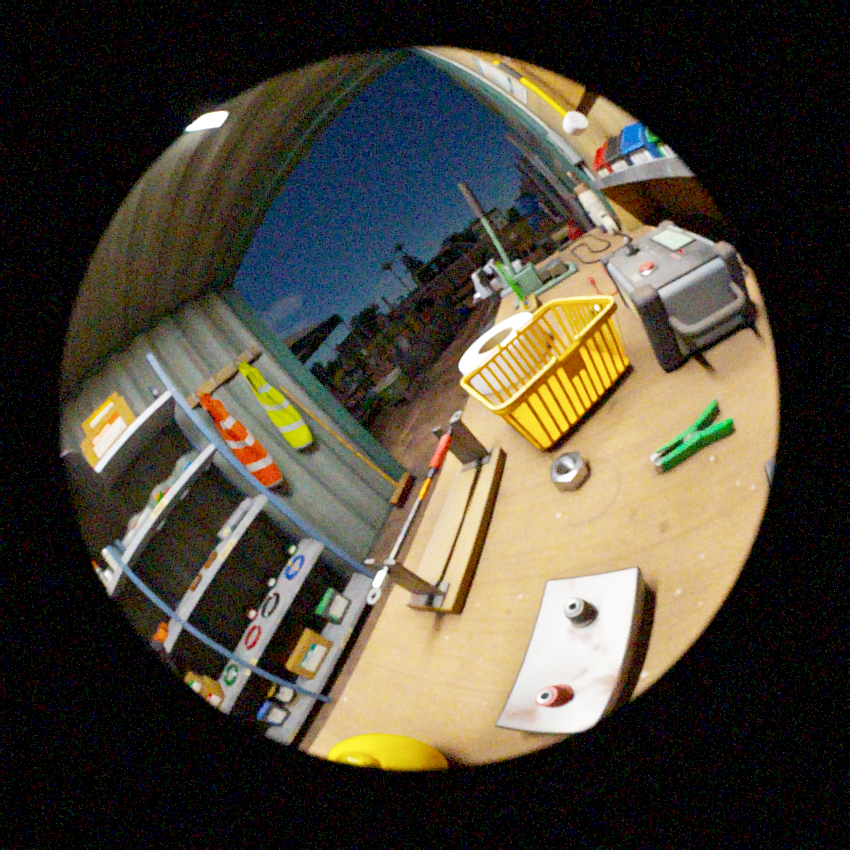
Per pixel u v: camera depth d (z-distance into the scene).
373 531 2.188
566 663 0.092
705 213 0.246
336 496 2.122
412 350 6.031
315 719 0.873
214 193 1.059
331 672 1.214
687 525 0.119
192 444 1.457
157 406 1.098
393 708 0.146
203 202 1.030
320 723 0.834
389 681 0.176
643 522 0.151
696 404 0.169
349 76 0.741
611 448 0.223
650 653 0.075
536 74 0.299
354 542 2.072
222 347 1.865
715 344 0.176
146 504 1.136
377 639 0.230
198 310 1.785
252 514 1.290
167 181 0.635
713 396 0.155
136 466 1.144
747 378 0.123
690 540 0.110
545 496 0.244
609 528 0.171
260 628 1.079
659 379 0.224
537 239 3.567
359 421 4.783
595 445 0.241
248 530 1.547
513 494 0.277
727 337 0.163
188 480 1.169
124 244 0.683
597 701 0.059
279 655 1.176
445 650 0.179
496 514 0.272
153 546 1.043
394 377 4.563
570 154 0.750
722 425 0.125
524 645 0.144
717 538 0.091
